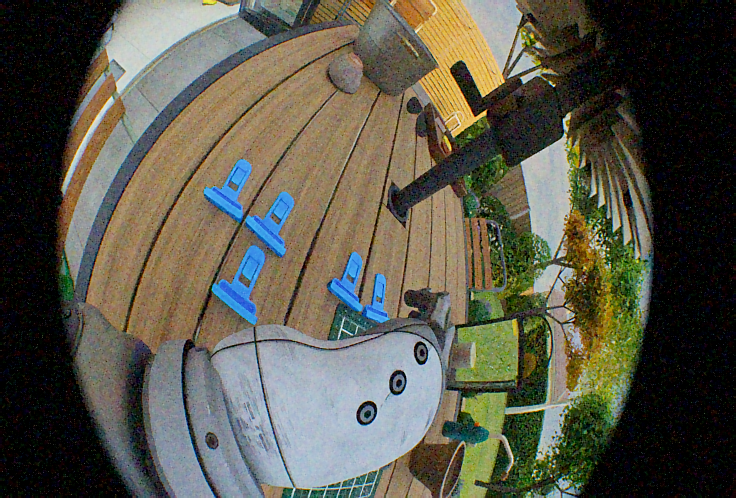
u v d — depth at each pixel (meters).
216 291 0.134
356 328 0.236
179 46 0.508
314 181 0.251
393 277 0.309
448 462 0.167
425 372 0.060
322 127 0.286
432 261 0.410
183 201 0.131
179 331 0.105
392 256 0.319
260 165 0.203
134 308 0.068
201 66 0.682
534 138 0.132
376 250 0.297
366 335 0.066
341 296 0.224
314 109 0.285
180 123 0.130
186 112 0.136
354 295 0.244
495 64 1.156
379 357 0.058
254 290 0.170
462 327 0.332
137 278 0.078
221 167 0.168
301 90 0.276
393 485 0.193
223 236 0.159
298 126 0.254
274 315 0.177
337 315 0.223
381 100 0.460
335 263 0.243
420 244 0.390
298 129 0.253
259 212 0.191
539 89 0.096
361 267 0.269
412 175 0.447
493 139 0.185
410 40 0.317
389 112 0.468
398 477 0.205
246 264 0.167
